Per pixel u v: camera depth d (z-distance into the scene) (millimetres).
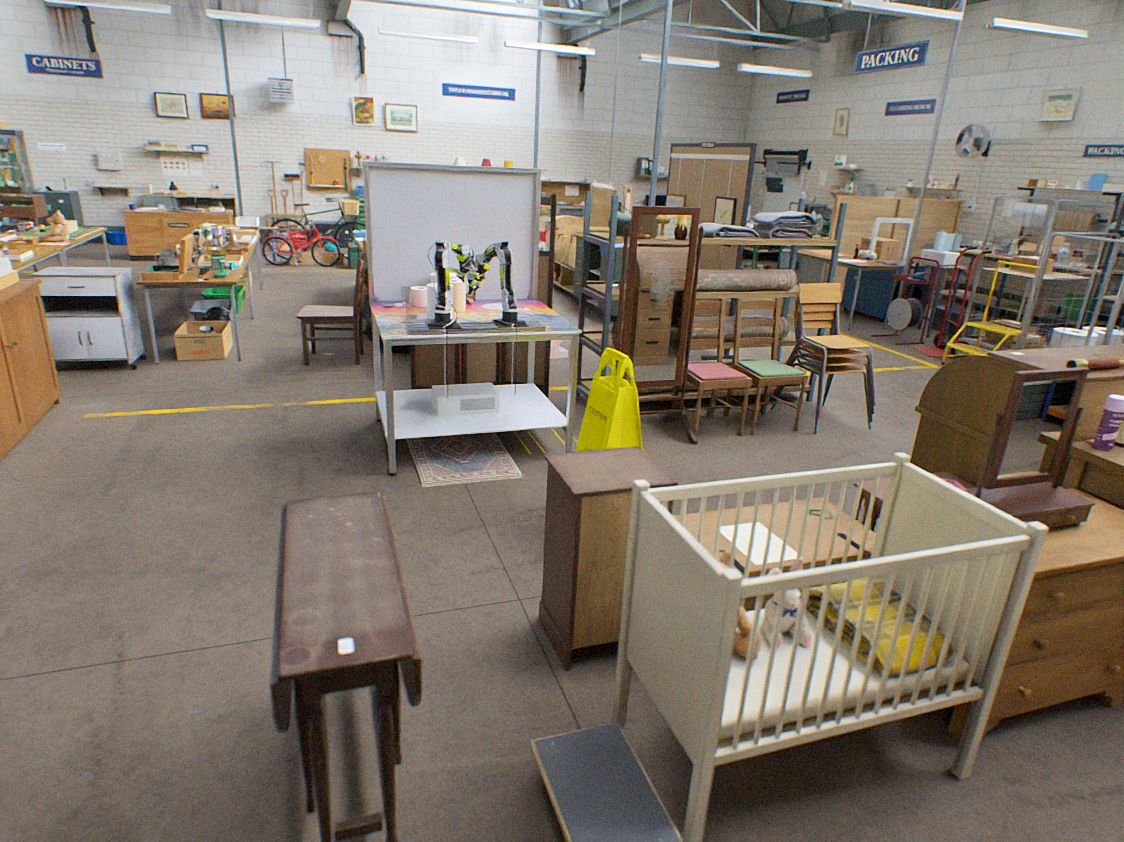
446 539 3610
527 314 4655
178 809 2084
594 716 2510
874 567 1844
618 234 5265
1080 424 2495
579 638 2689
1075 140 9306
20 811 2054
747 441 5098
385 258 4791
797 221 5579
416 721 2449
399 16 13269
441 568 3356
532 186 4931
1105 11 8853
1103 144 8985
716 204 7157
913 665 2152
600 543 2568
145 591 3077
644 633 2203
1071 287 9487
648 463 2730
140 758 2249
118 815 2057
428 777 2232
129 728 2361
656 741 2415
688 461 4704
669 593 2018
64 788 2133
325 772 1824
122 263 10982
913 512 2443
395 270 4838
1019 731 2538
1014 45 10008
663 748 2387
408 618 1850
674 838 1923
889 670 2022
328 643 1714
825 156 13804
